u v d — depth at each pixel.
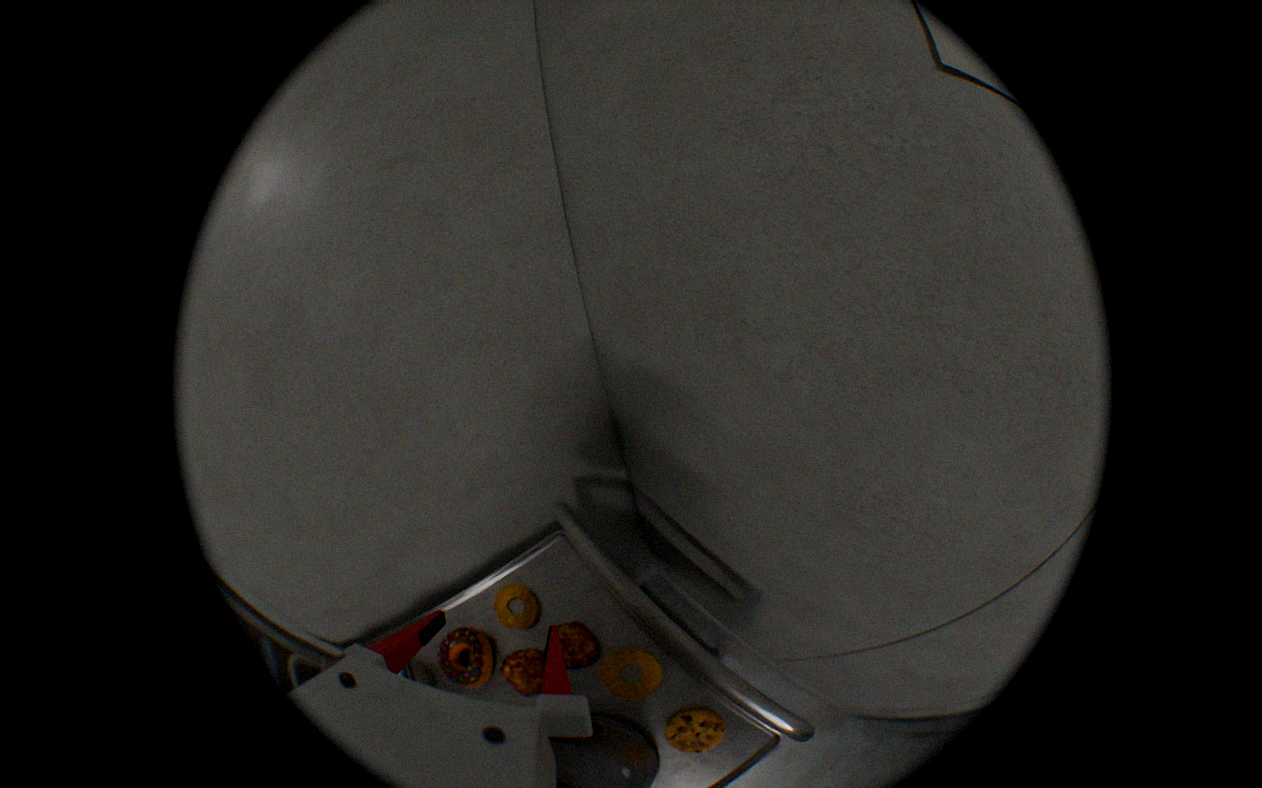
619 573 0.279
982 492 0.087
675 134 0.159
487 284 0.294
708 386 0.281
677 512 0.522
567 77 0.181
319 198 0.110
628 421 0.483
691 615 0.906
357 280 0.185
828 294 0.147
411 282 0.231
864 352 0.143
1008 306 0.053
